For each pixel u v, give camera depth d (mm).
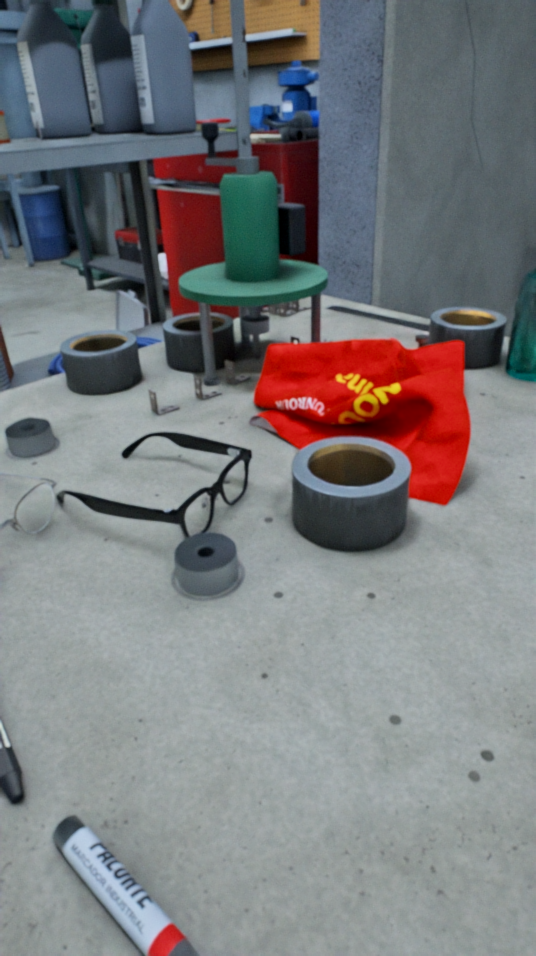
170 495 604
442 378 623
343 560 509
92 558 524
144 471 645
